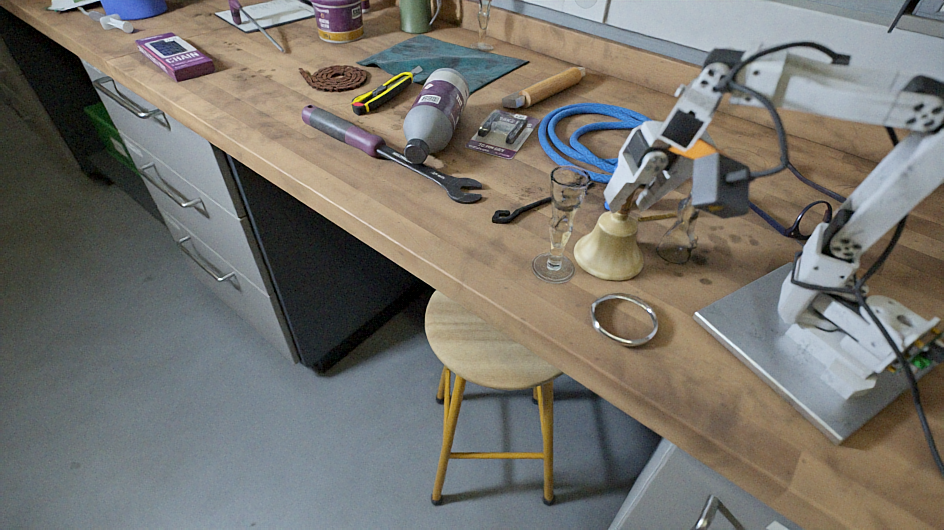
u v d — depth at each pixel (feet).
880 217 1.259
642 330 1.697
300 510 4.021
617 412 4.735
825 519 1.300
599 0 2.848
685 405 1.494
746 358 1.587
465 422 4.616
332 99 2.849
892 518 1.277
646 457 4.424
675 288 1.845
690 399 1.510
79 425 4.486
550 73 3.195
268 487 4.143
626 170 1.564
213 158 3.054
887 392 1.504
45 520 3.913
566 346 1.639
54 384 4.776
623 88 3.066
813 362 1.576
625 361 1.603
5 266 5.880
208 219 3.848
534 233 2.048
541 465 4.345
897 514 1.284
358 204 2.154
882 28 2.163
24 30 5.613
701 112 1.310
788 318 1.576
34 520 3.910
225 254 4.076
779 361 1.575
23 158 7.505
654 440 4.542
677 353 1.632
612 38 3.126
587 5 2.906
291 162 2.373
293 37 3.508
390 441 4.462
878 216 1.260
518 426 4.602
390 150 2.366
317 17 3.379
